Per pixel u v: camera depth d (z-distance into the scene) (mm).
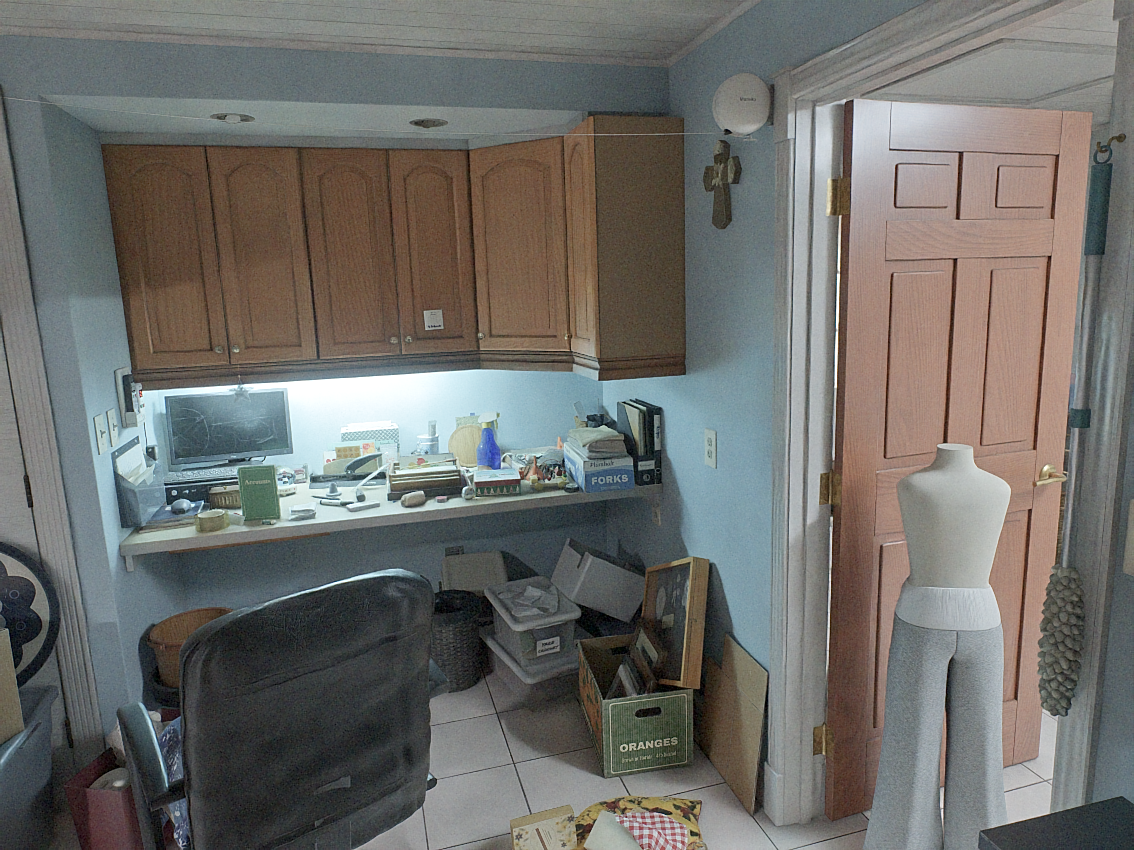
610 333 2434
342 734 1428
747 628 2256
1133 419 1070
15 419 2103
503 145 2706
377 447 3064
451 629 2862
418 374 3185
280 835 1381
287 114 2319
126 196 2499
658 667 2478
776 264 1910
